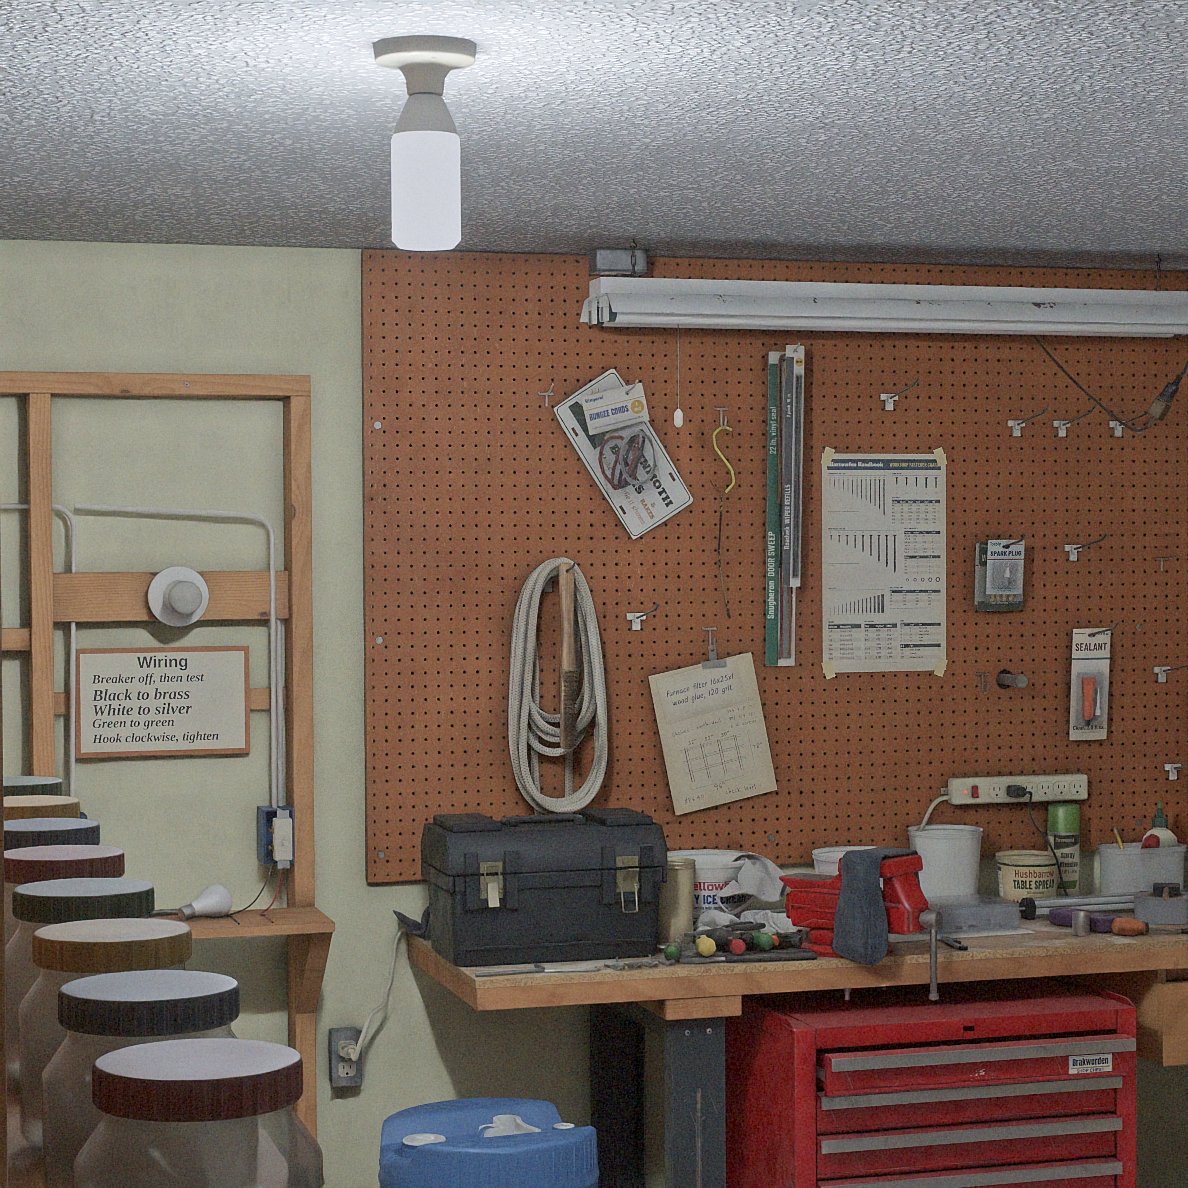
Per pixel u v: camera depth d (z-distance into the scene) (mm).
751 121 3303
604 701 4750
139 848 4644
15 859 1417
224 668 4651
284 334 4701
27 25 2660
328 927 4442
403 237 2755
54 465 4586
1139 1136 5240
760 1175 4533
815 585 4984
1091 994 4670
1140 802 5197
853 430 5001
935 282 5044
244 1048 887
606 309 4529
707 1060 4410
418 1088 4802
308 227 4403
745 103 3165
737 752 4928
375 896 4771
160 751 4621
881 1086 4340
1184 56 2870
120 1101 842
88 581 4549
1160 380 5191
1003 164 3700
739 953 4404
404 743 4755
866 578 5014
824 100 3147
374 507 4730
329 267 4722
